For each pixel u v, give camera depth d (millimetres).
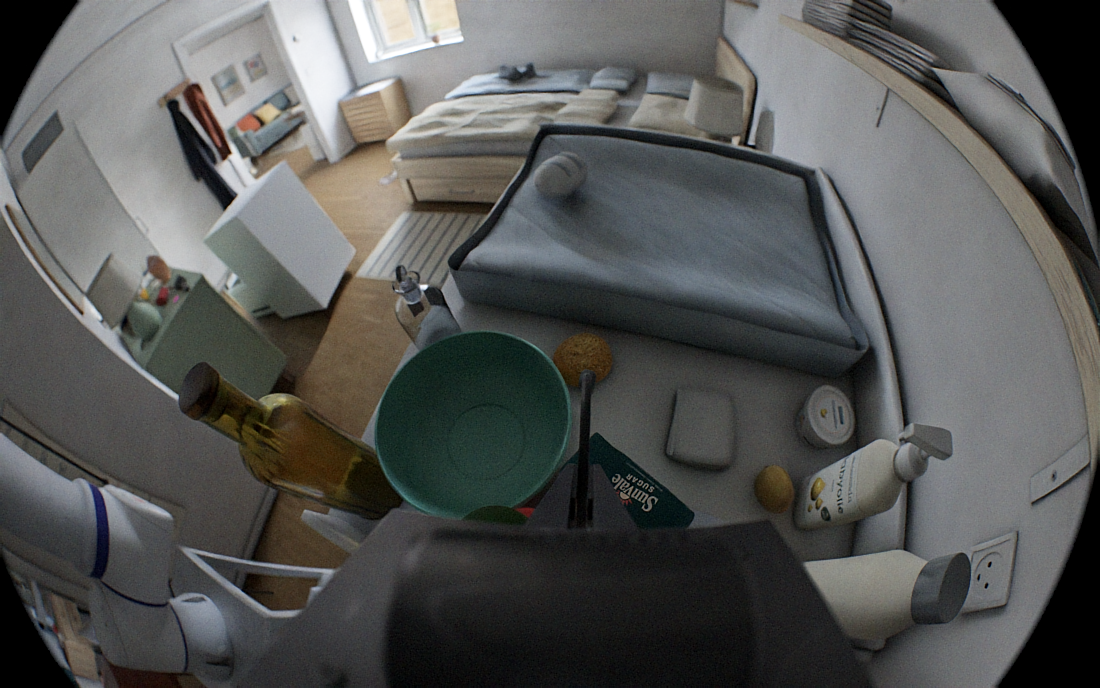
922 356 257
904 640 119
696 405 392
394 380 390
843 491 235
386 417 380
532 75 2155
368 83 2922
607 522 118
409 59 2620
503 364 443
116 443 547
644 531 85
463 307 545
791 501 298
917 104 99
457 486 386
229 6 1125
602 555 53
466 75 2701
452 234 2062
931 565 90
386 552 75
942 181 194
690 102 1100
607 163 654
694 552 50
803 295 432
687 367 444
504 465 403
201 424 924
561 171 543
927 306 252
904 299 304
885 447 201
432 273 1898
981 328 151
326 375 1628
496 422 434
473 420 439
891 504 178
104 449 493
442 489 380
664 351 462
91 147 660
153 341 843
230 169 2015
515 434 423
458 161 1924
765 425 385
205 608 335
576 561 51
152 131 1152
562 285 467
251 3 1293
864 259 396
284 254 1495
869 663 146
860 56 150
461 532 61
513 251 518
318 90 2535
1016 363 94
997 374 121
